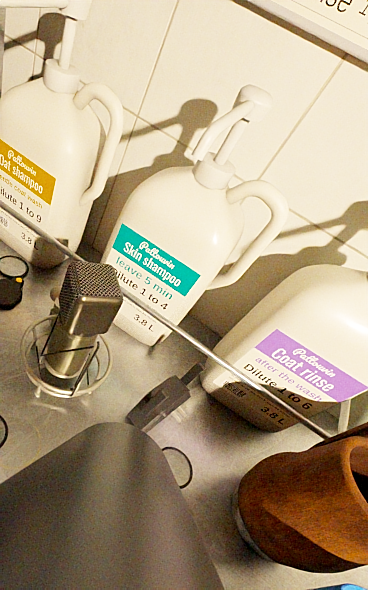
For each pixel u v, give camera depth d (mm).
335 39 336
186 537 66
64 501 58
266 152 433
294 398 456
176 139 484
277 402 450
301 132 403
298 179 431
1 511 54
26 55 532
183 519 78
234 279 457
